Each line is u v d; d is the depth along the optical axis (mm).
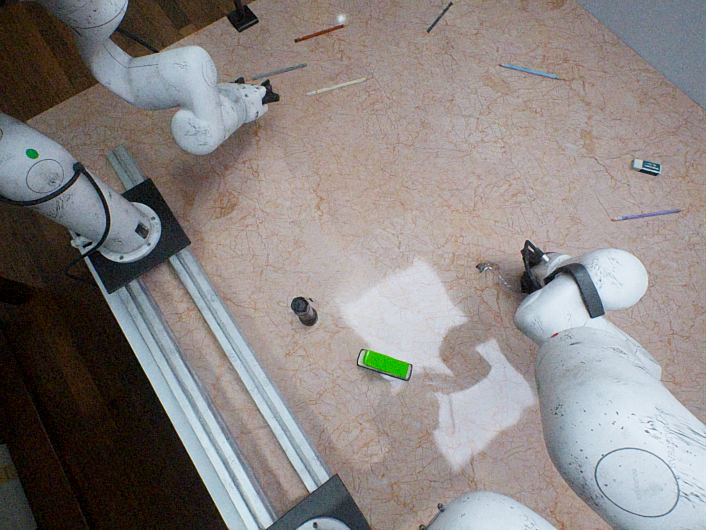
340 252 801
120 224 670
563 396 248
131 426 1432
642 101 903
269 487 675
